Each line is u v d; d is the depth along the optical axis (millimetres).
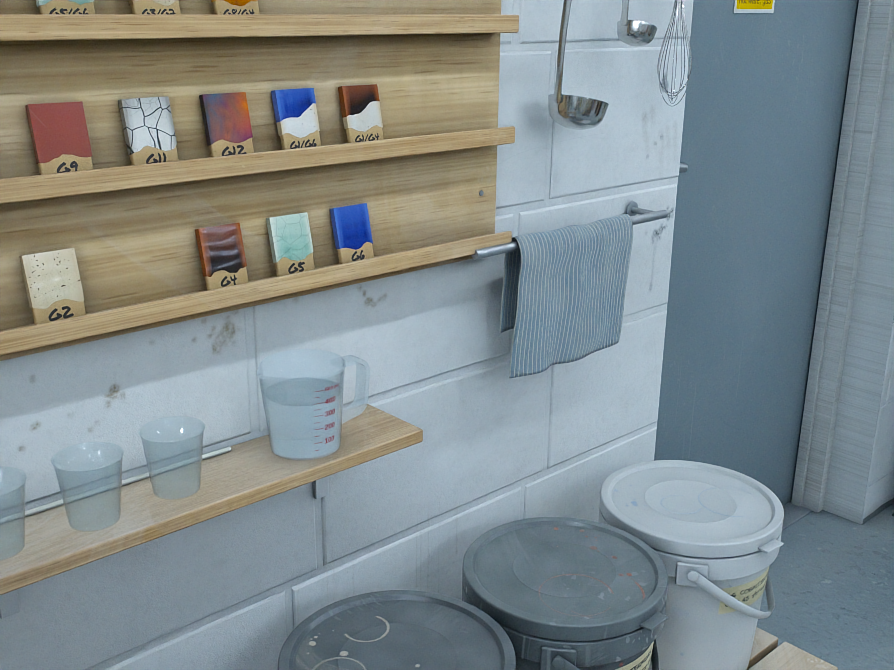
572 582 1336
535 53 1400
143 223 1044
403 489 1430
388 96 1221
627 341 1719
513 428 1566
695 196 2083
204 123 1055
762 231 2302
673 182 1703
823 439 2651
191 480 1115
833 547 2539
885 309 2485
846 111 2413
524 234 1388
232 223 1110
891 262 2450
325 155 1128
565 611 1272
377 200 1248
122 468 1116
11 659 1080
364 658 1176
